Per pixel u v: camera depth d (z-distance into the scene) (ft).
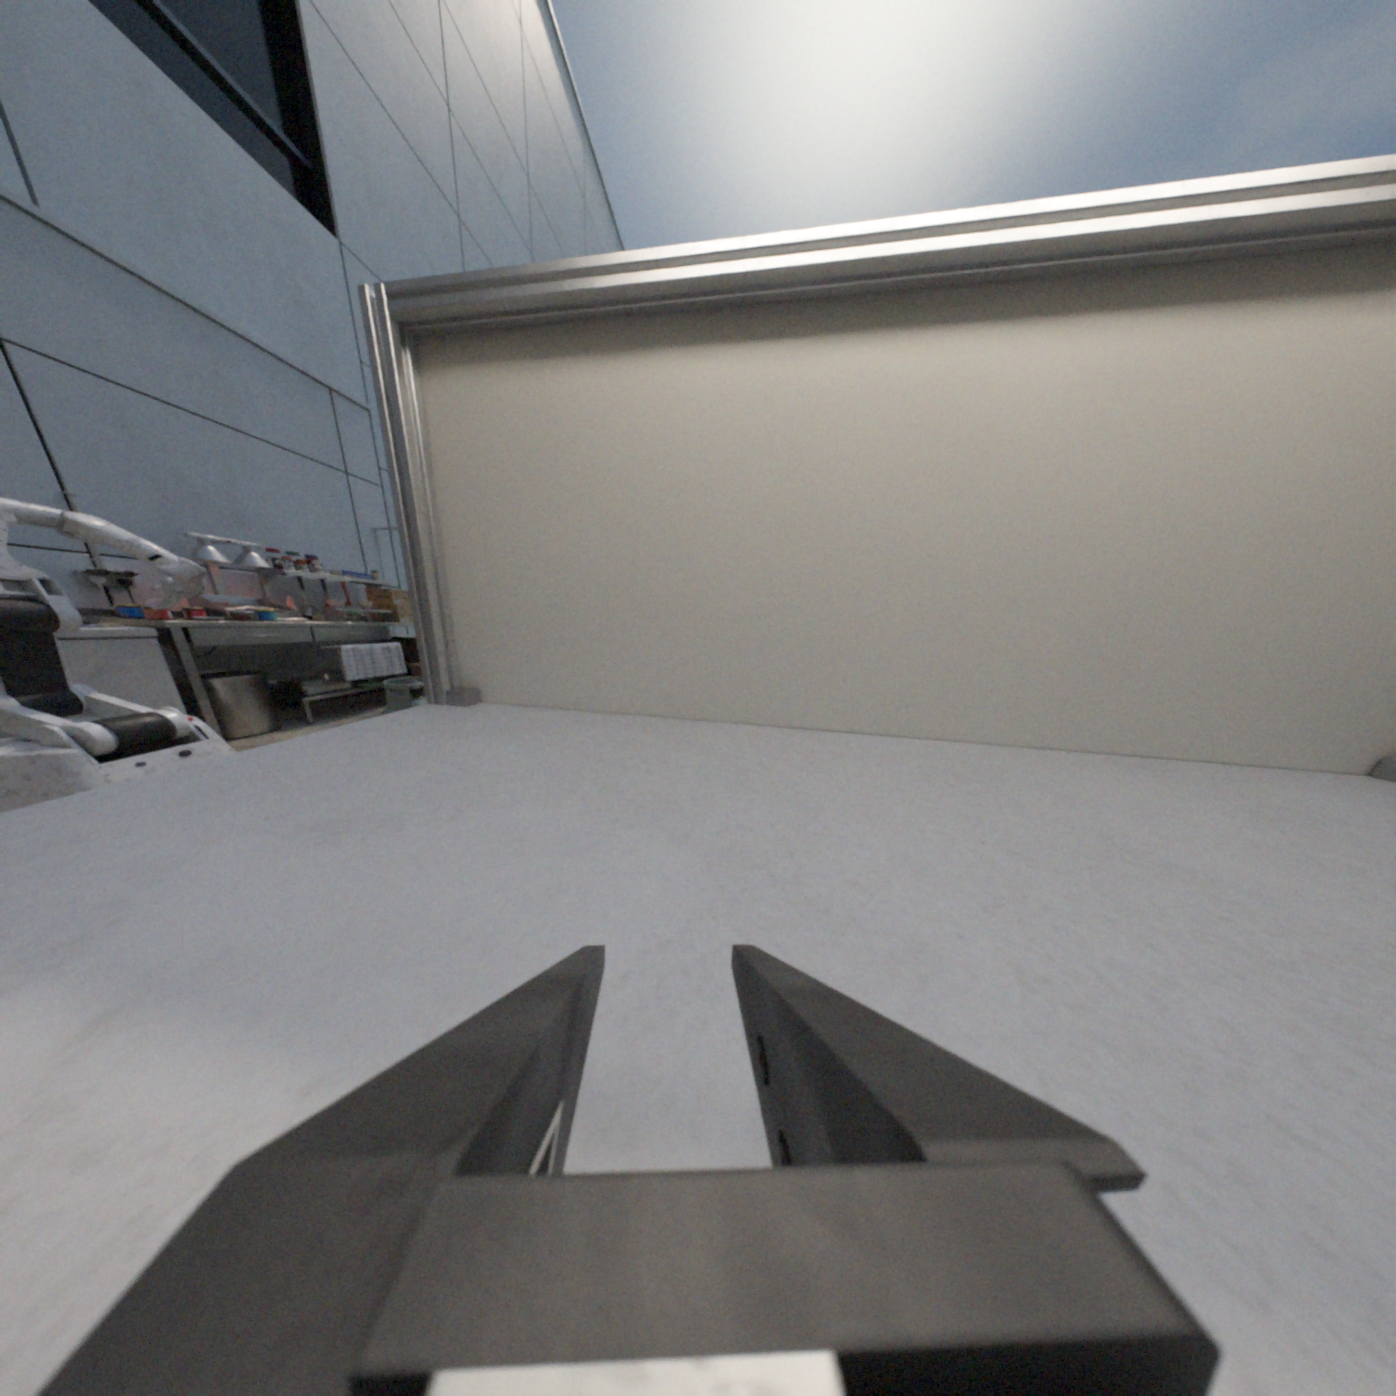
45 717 3.549
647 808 0.949
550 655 1.874
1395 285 1.047
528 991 0.216
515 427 1.567
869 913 0.627
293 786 0.989
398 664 8.606
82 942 0.515
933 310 1.229
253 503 7.282
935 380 1.284
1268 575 1.293
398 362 1.466
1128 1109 0.378
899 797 1.071
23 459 4.953
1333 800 1.176
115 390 5.587
